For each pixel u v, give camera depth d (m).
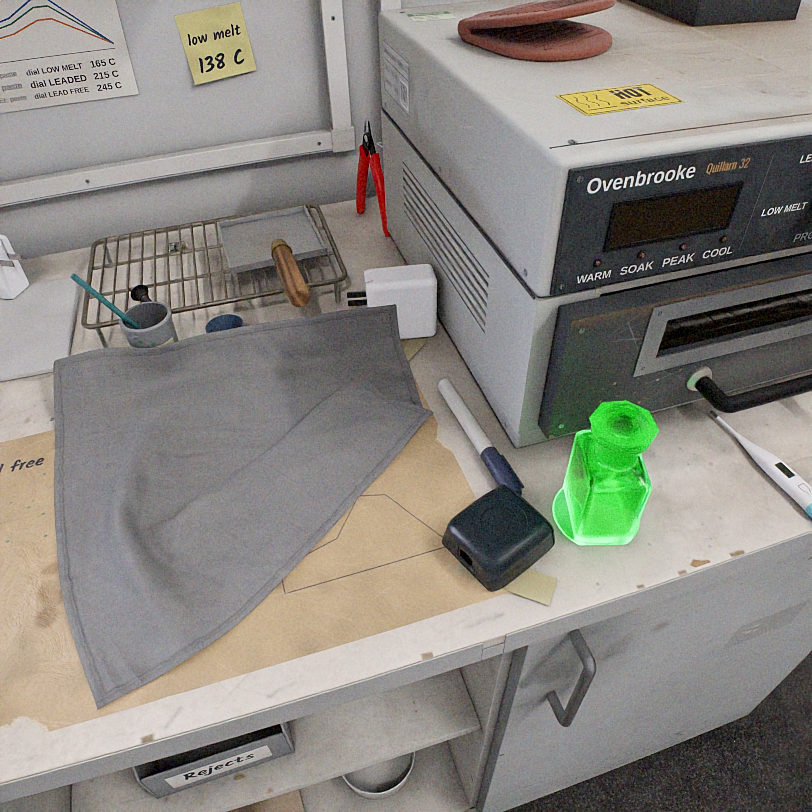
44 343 0.638
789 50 0.493
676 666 0.672
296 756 0.676
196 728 0.376
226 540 0.467
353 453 0.518
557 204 0.364
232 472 0.514
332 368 0.601
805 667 1.153
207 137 0.759
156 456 0.514
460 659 0.417
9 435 0.553
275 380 0.591
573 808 1.004
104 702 0.383
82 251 0.775
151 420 0.545
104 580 0.442
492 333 0.501
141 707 0.384
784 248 0.444
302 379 0.591
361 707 0.713
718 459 0.514
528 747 0.711
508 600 0.431
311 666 0.401
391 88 0.610
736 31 0.533
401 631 0.417
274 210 0.759
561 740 0.735
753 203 0.405
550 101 0.410
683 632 0.599
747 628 0.661
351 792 0.934
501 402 0.517
